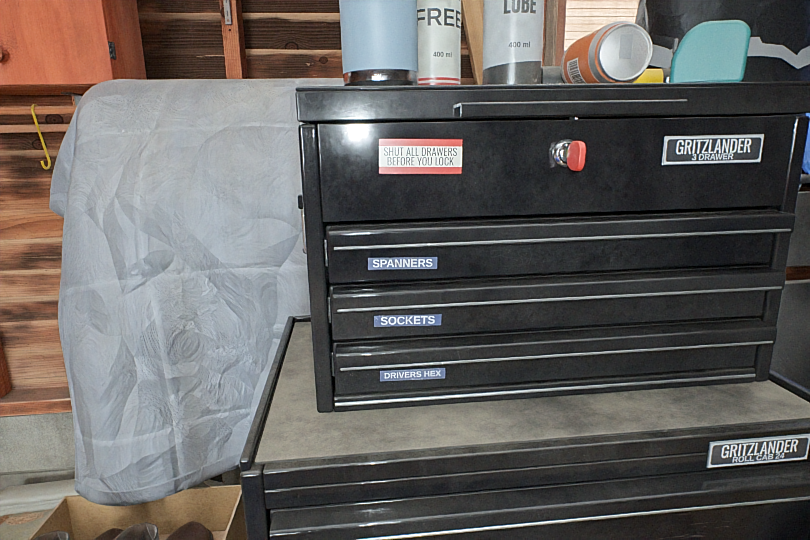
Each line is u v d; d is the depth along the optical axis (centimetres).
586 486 50.4
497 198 52.0
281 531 45.4
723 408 55.0
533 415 54.4
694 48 55.7
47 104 147.6
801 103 52.9
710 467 51.6
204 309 93.9
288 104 100.3
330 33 151.0
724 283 54.0
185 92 102.8
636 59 54.2
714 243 55.8
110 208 90.0
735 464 51.6
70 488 155.3
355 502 48.7
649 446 50.2
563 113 48.8
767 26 118.2
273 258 92.2
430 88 48.7
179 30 146.6
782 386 59.5
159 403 91.3
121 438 89.2
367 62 51.7
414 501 48.8
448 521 46.8
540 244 53.7
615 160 52.4
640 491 49.5
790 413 53.7
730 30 54.0
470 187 51.4
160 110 98.8
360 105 48.4
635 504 48.6
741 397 57.2
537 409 55.6
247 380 98.9
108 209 90.1
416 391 56.3
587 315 56.2
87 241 91.0
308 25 149.7
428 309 54.1
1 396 160.0
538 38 56.4
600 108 49.1
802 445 51.9
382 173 50.2
